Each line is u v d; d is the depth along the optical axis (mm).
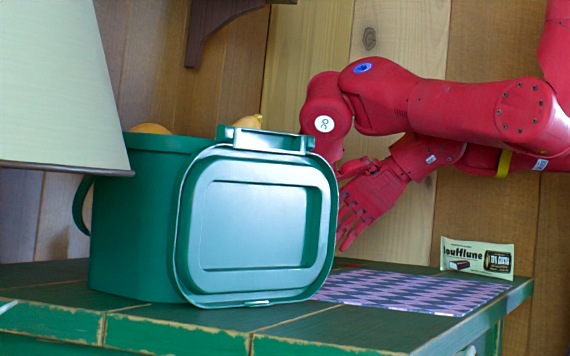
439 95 1321
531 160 1592
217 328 887
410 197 1984
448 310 1157
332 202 1167
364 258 1988
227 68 1915
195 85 1783
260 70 2078
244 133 1055
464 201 1958
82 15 727
